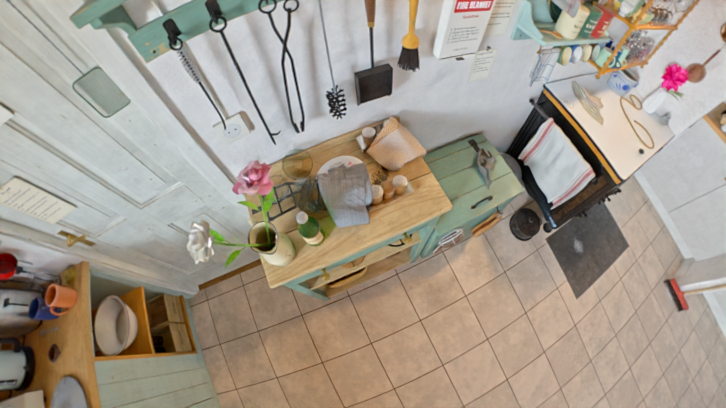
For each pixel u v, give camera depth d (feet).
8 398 1.302
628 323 4.168
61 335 1.738
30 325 1.617
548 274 4.820
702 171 3.559
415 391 4.060
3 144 0.905
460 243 5.176
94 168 1.608
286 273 2.398
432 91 2.862
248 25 1.387
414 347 4.406
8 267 1.376
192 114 1.747
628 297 4.417
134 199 2.214
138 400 2.117
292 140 2.631
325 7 1.521
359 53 2.031
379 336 4.509
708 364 3.375
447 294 4.783
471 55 2.293
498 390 3.953
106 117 1.317
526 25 2.112
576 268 4.815
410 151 2.804
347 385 4.134
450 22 1.810
